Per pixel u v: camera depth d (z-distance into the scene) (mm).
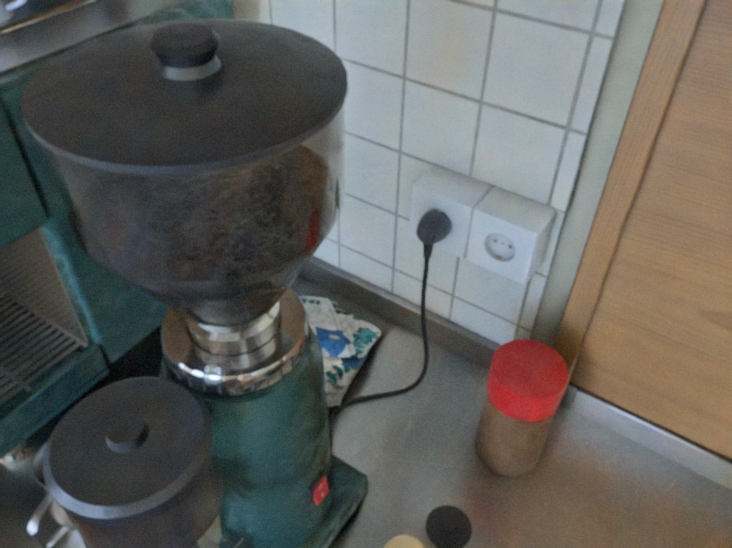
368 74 786
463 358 966
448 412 895
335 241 1005
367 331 955
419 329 989
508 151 734
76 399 905
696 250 660
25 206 651
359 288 1017
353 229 964
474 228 758
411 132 798
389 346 982
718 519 786
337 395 882
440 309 953
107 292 789
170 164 345
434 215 764
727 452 783
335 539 762
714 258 653
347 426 876
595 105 650
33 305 851
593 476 826
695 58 561
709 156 600
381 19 732
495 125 724
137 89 389
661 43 561
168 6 736
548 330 872
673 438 813
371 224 935
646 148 620
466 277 885
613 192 666
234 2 846
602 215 688
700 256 661
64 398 800
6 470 824
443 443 858
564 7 611
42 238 701
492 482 818
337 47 790
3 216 635
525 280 758
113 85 393
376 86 790
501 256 767
